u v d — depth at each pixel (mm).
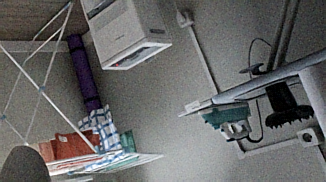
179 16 2303
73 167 2322
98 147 2117
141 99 2653
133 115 2716
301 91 1842
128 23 2128
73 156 2199
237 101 1814
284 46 1615
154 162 2573
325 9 1754
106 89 2933
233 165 2126
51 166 2049
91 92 2902
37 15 2629
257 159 2019
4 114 2534
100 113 2488
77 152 2232
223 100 1614
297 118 1480
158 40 2095
